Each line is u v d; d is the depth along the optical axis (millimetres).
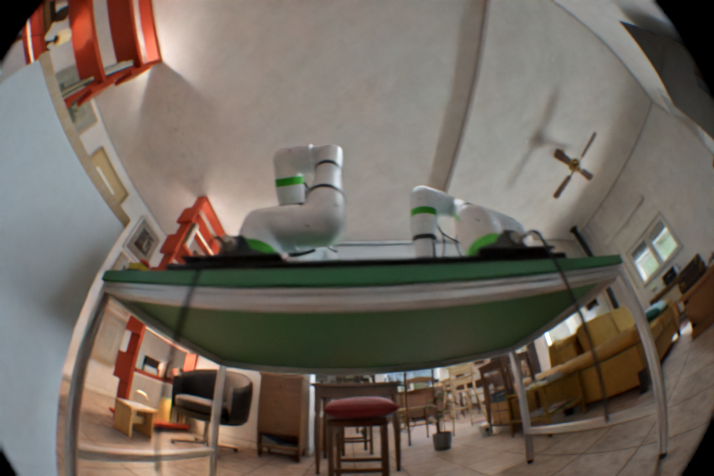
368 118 1844
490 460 830
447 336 661
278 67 1412
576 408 997
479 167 2115
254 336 622
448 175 2321
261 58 1322
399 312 481
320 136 1982
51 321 184
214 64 1272
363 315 487
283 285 382
